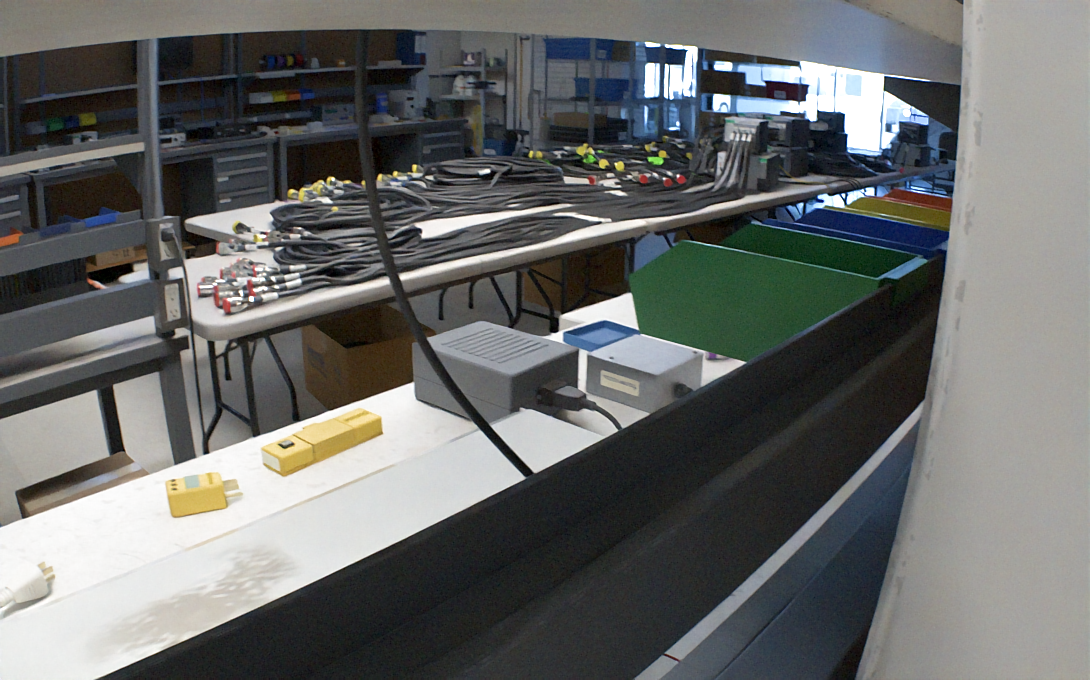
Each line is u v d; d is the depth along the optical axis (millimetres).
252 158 5198
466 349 1006
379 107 6226
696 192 3795
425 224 3017
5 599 555
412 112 6356
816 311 504
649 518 267
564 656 221
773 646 398
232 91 5653
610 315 1560
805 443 327
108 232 1603
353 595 195
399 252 2413
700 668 410
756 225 629
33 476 2509
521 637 203
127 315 1660
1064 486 180
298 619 182
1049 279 173
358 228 2793
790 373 374
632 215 3184
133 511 750
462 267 2430
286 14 262
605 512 271
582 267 4496
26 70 4329
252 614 173
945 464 203
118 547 686
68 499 1738
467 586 229
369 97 6654
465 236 2737
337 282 2162
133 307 1668
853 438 381
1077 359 172
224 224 3070
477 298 4763
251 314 1934
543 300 4622
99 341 1721
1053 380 178
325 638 190
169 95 5255
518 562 242
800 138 4664
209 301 2039
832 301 494
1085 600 179
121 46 4842
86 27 208
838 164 5350
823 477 358
